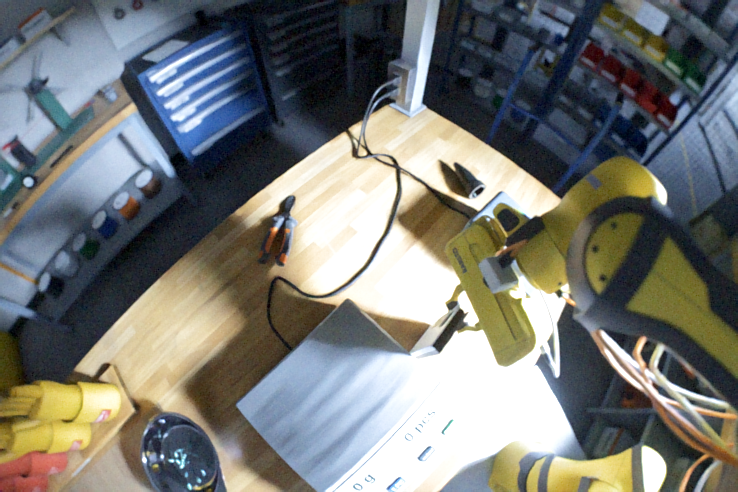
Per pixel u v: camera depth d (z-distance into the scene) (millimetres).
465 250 370
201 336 502
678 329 89
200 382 458
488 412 436
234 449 402
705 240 1010
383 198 657
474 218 511
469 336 508
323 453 345
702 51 733
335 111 2175
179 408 429
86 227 1440
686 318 86
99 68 991
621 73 1055
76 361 1183
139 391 434
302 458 340
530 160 1963
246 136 1797
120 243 1380
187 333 503
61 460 289
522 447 485
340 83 2124
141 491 327
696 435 72
